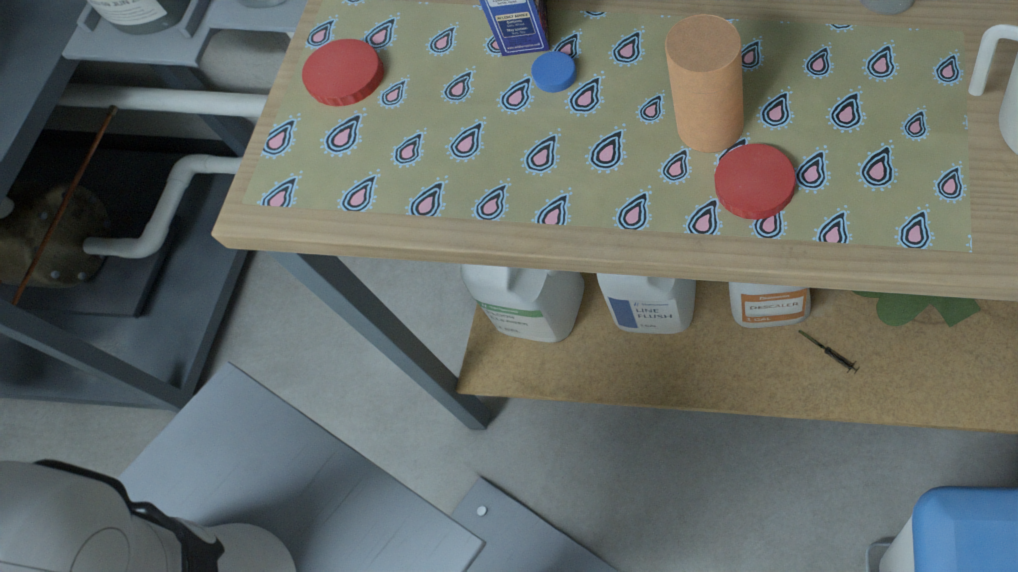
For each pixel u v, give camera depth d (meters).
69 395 1.738
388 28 1.111
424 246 0.968
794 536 1.685
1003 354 1.623
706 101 0.931
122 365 1.580
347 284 1.180
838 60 1.084
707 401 1.583
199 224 1.916
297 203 0.993
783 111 1.048
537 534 1.677
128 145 2.041
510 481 1.735
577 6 1.128
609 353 1.627
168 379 1.752
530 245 0.968
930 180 1.003
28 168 1.985
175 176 1.816
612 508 1.710
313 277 1.117
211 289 1.843
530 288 1.468
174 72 1.662
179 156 1.998
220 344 1.871
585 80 1.071
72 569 0.457
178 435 0.847
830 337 1.640
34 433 1.783
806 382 1.599
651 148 1.025
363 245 0.970
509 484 1.733
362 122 1.044
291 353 1.861
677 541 1.681
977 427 1.560
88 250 1.749
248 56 1.699
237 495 0.820
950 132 1.033
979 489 1.193
